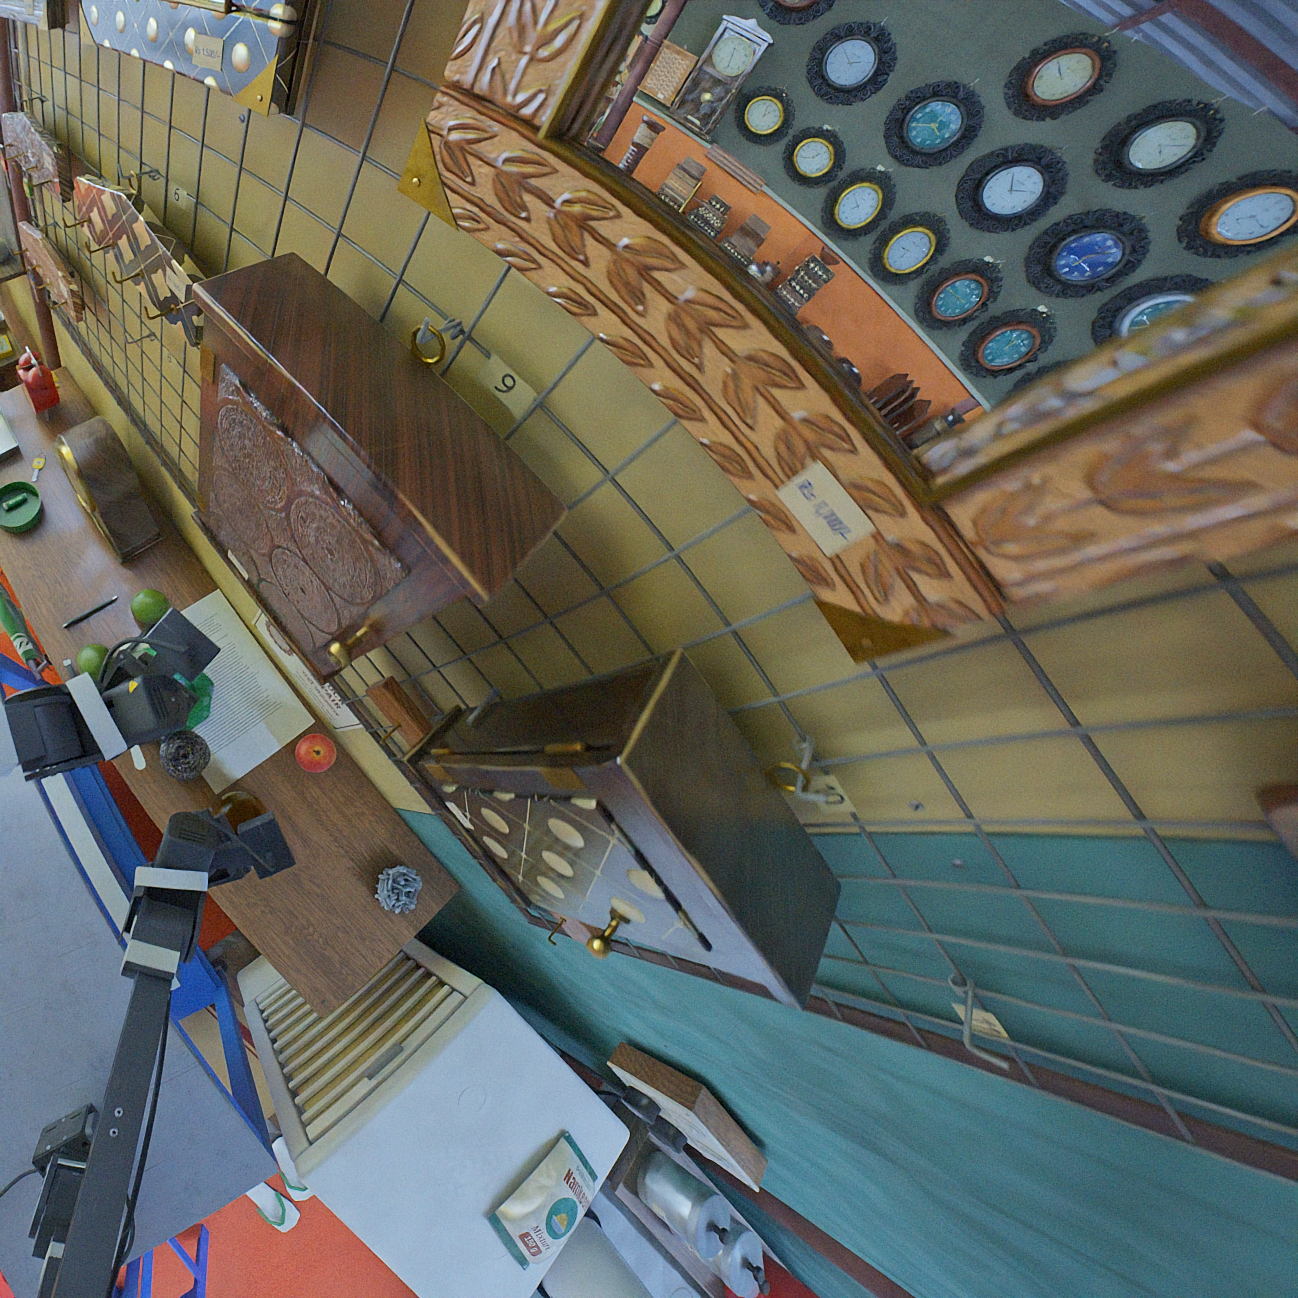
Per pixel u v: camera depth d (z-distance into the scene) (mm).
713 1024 241
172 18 206
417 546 201
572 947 426
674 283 109
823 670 133
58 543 862
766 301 91
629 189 105
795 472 98
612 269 124
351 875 642
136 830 1270
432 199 164
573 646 272
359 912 609
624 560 218
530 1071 417
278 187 295
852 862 125
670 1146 262
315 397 209
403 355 231
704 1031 254
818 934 99
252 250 352
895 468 70
